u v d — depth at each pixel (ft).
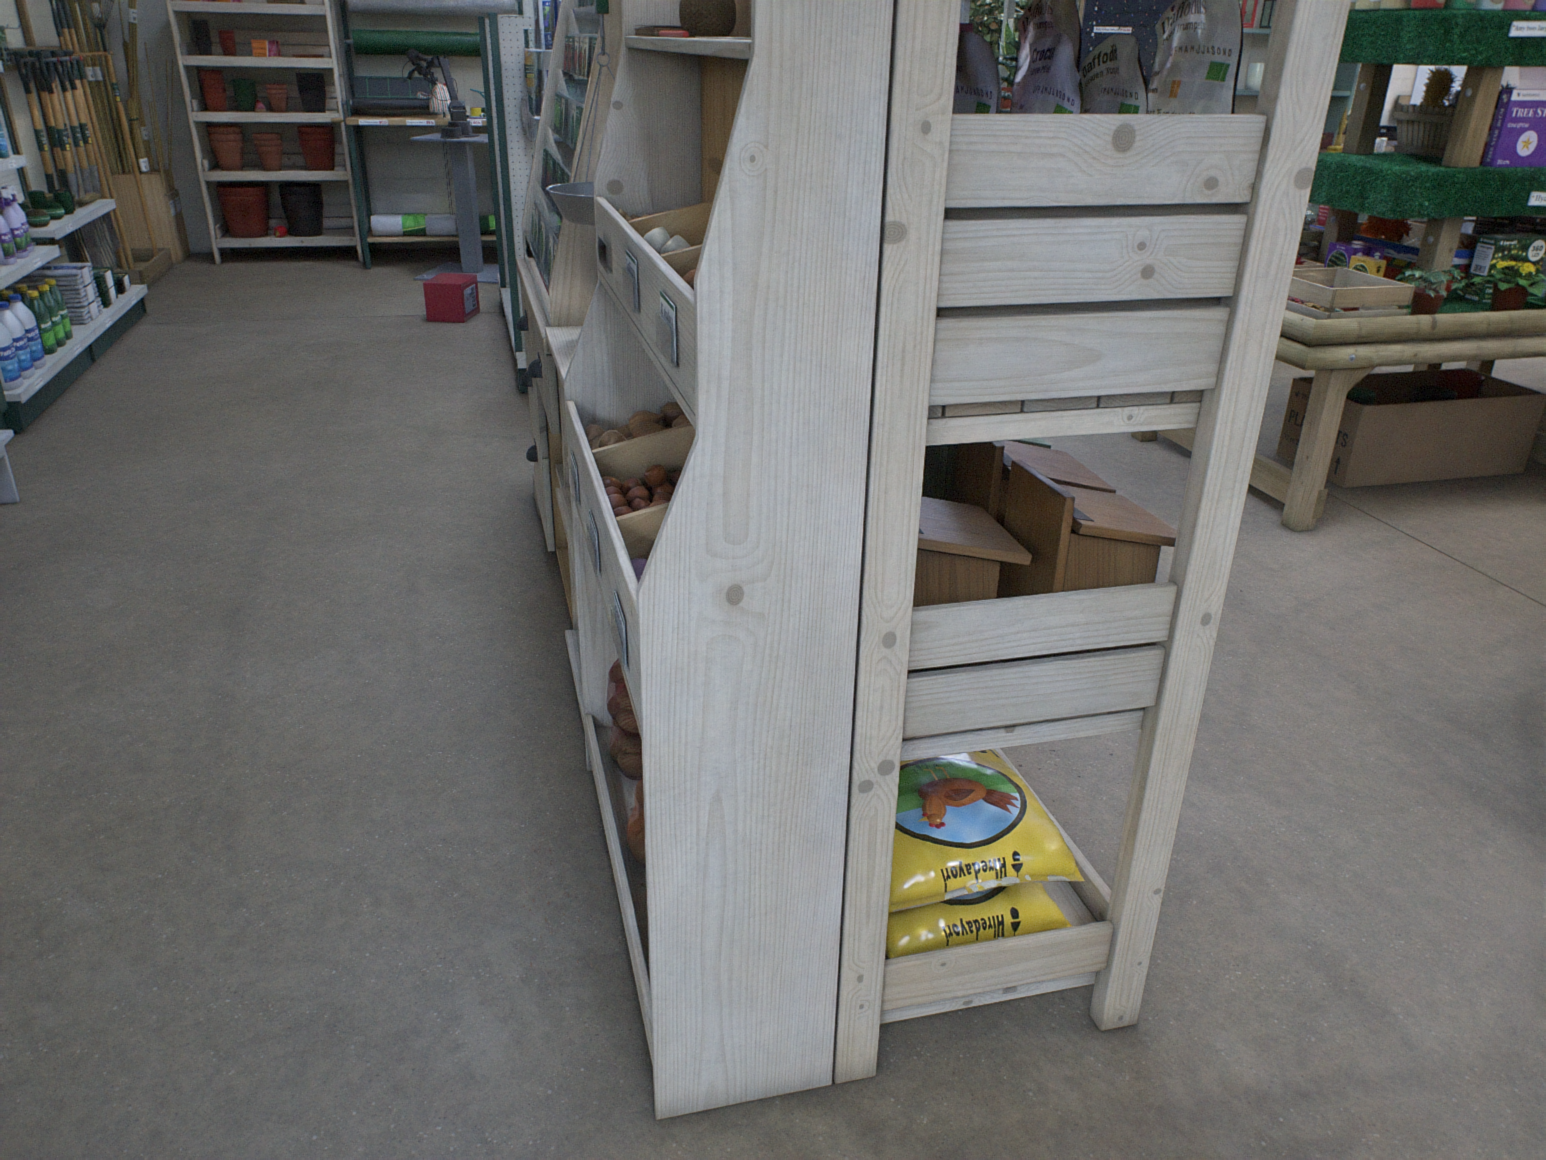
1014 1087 5.394
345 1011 5.735
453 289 19.043
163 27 22.861
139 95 23.232
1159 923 6.419
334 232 24.625
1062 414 4.323
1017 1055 5.564
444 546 10.916
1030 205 3.865
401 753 7.781
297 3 22.193
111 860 6.737
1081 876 5.464
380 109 22.579
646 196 6.192
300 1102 5.248
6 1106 5.207
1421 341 11.005
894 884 5.318
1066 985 5.680
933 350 3.996
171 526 11.223
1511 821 7.339
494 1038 5.597
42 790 7.337
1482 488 12.906
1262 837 7.136
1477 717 8.473
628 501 5.618
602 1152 5.040
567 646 8.567
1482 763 7.928
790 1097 5.318
